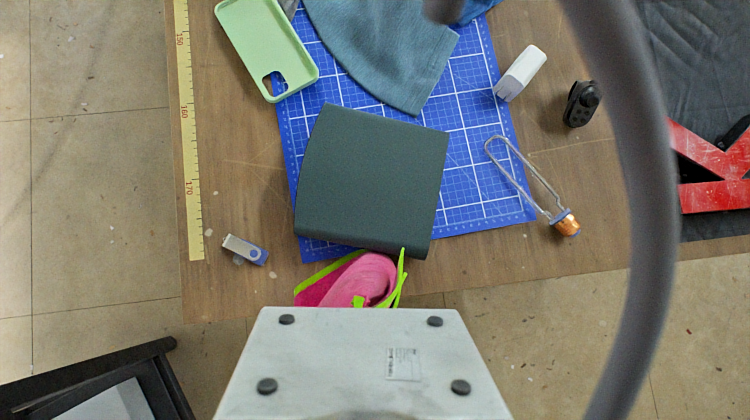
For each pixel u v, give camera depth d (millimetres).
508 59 584
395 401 121
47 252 1271
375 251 514
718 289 1386
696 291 1380
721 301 1380
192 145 537
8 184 1294
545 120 573
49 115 1335
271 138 545
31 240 1274
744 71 603
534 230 548
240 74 556
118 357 930
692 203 523
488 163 555
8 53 1358
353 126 498
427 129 505
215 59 557
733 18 616
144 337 1251
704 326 1363
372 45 555
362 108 556
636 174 52
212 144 539
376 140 496
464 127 561
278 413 115
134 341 1248
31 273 1259
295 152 541
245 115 548
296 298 509
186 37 559
